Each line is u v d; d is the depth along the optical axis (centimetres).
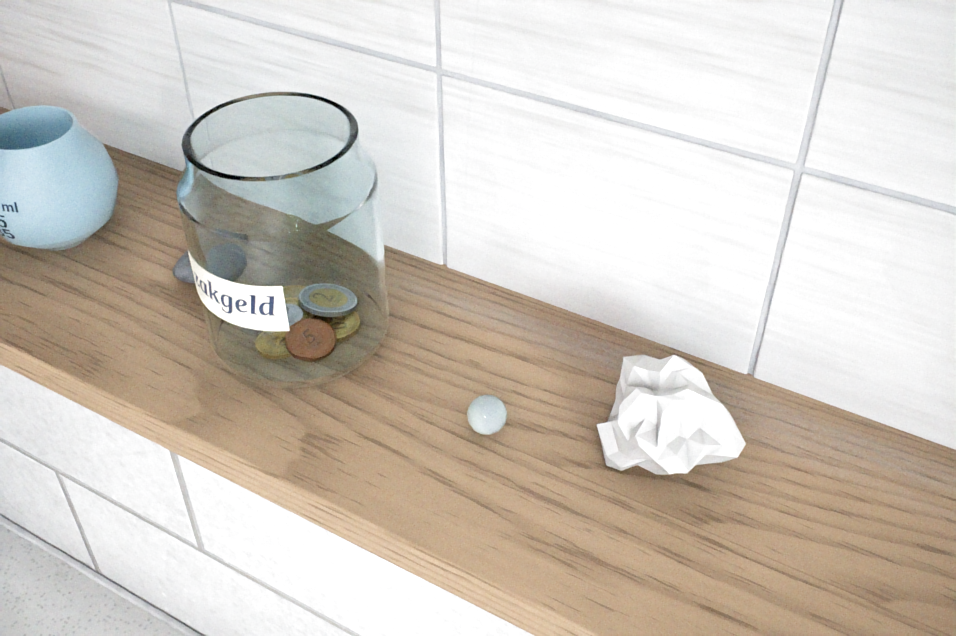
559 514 35.9
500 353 42.5
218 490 43.0
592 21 35.9
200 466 42.6
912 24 30.4
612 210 40.2
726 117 35.3
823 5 31.4
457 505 36.2
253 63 46.1
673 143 37.0
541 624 33.3
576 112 38.5
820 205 35.3
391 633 42.3
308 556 42.2
